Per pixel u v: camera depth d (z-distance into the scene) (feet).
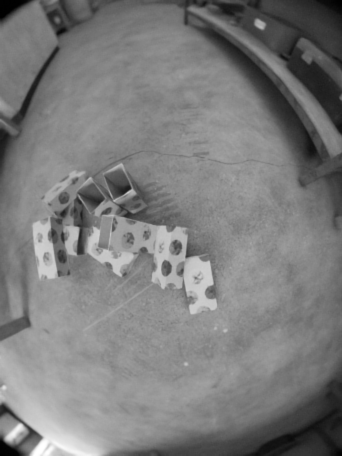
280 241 1.604
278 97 1.832
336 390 1.024
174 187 1.652
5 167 1.707
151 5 2.760
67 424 1.157
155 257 1.432
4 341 1.370
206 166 1.677
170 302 1.538
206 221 1.619
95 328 1.494
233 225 1.618
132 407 1.353
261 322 1.514
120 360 1.454
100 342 1.476
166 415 1.341
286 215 1.632
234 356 1.470
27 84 1.514
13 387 1.169
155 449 1.162
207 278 1.390
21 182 1.669
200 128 1.731
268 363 1.447
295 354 1.450
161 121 1.738
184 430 1.286
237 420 1.310
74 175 1.421
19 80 1.216
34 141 1.742
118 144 1.706
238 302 1.541
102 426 1.241
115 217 1.091
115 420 1.290
